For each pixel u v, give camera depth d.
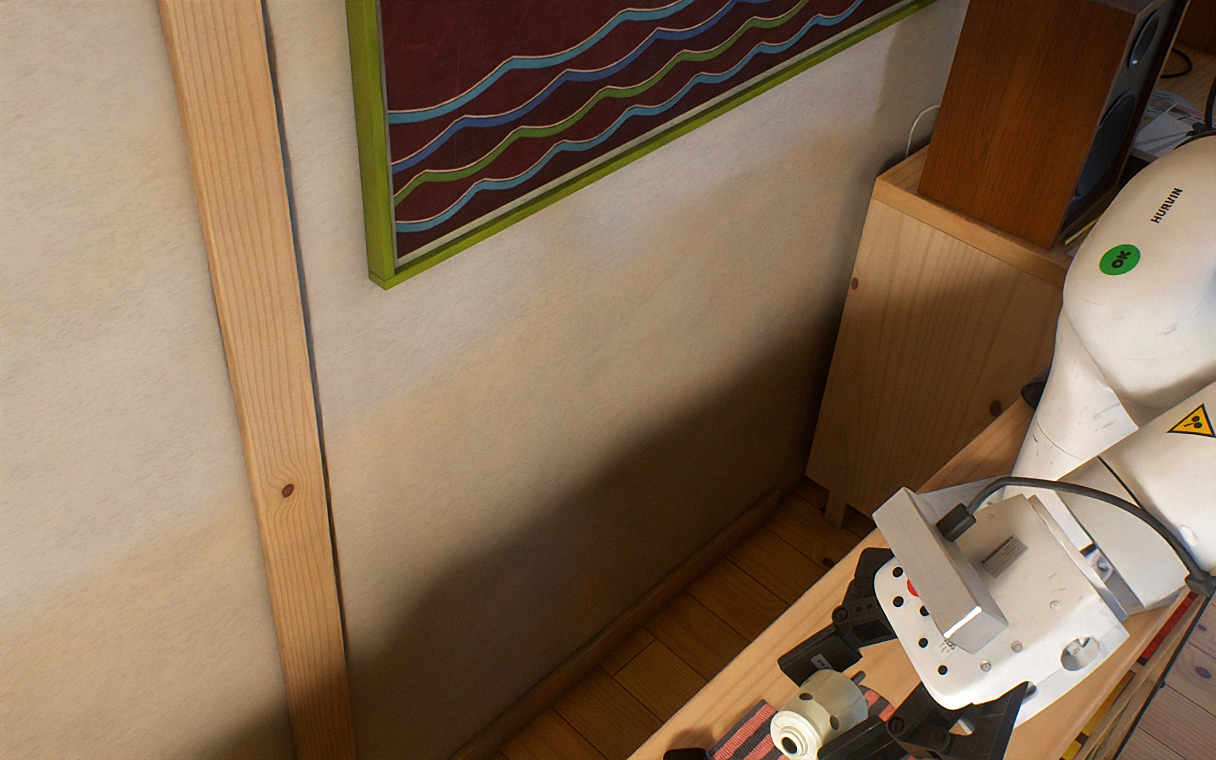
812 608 1.132
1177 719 2.161
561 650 2.078
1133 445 0.636
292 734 1.595
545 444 1.705
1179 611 1.737
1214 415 0.617
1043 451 1.081
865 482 2.312
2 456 1.053
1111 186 1.950
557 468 1.763
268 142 1.072
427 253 1.291
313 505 1.366
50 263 0.994
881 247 2.036
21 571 1.130
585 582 2.018
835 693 0.681
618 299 1.658
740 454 2.234
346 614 1.550
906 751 0.649
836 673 0.696
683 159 1.604
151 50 0.967
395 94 1.149
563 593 1.977
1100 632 0.618
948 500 1.220
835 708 0.673
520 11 1.218
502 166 1.313
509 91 1.263
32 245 0.975
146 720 1.365
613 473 1.901
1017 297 1.892
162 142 1.014
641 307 1.714
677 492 2.112
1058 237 1.838
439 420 1.490
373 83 1.110
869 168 2.033
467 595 1.752
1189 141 0.705
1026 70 1.731
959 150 1.858
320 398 1.311
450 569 1.682
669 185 1.611
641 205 1.585
